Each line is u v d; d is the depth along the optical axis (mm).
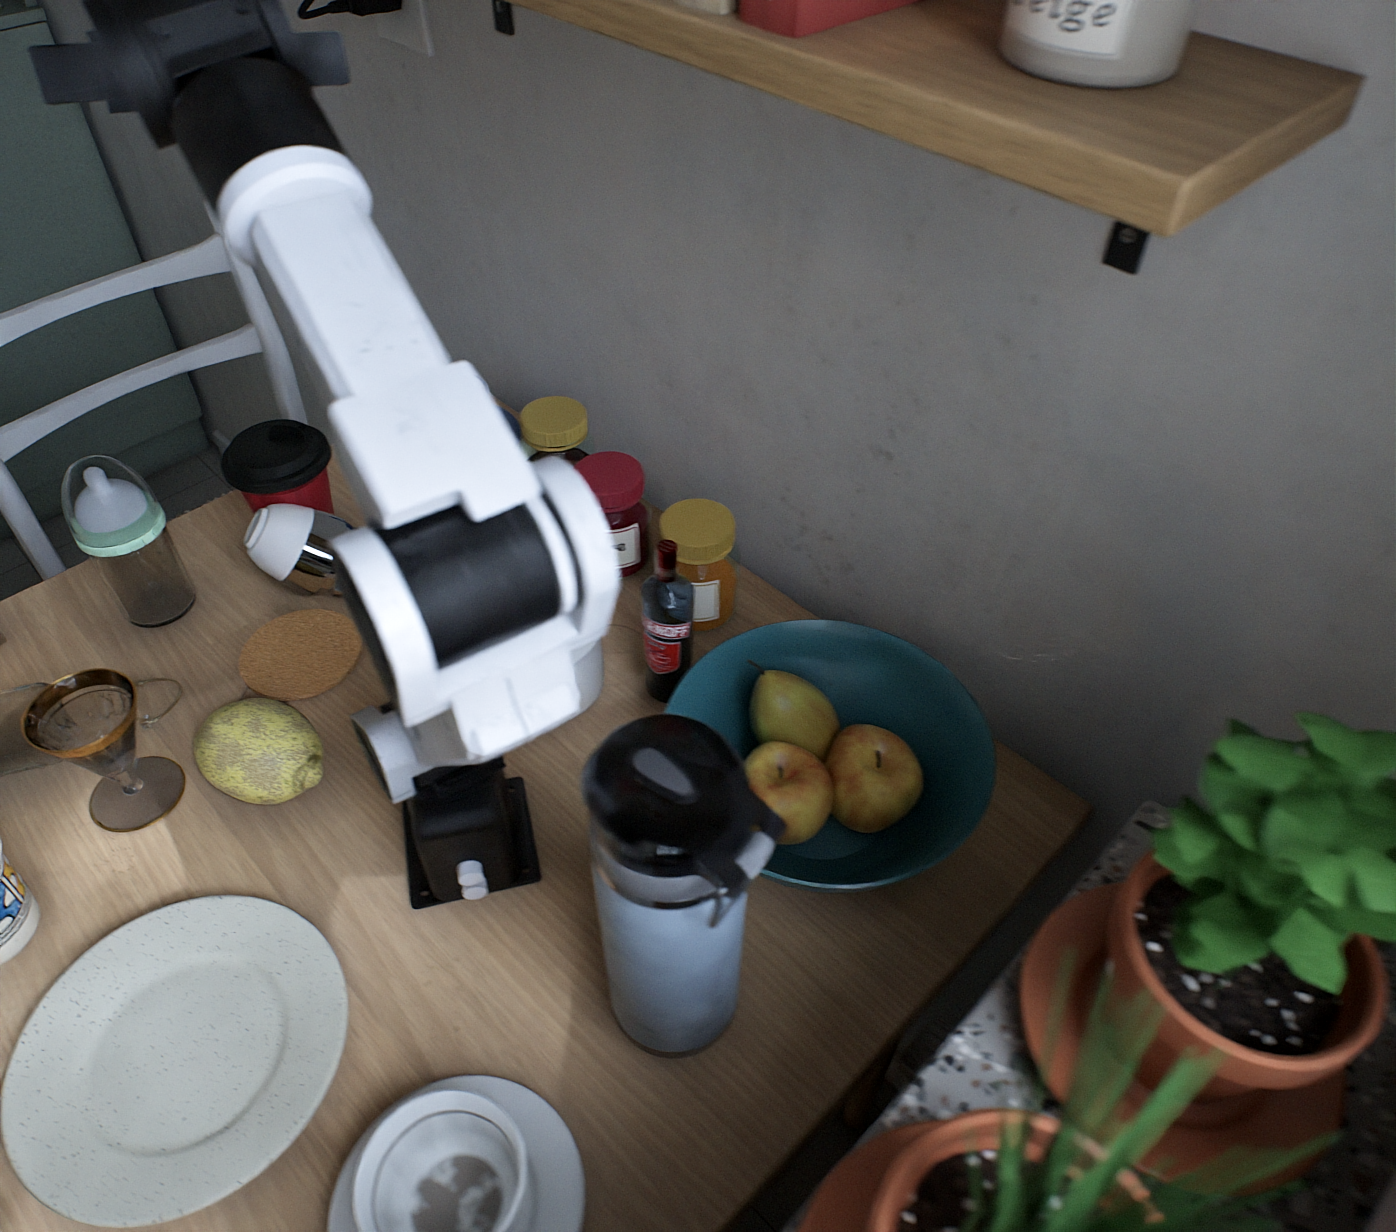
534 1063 620
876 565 835
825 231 693
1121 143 367
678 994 547
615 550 887
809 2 437
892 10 477
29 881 697
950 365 675
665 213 799
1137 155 359
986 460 694
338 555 354
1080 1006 481
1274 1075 378
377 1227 512
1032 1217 317
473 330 1124
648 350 909
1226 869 380
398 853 720
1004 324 628
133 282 1251
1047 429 645
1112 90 406
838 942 680
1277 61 438
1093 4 384
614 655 856
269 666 832
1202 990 414
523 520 368
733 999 607
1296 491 548
